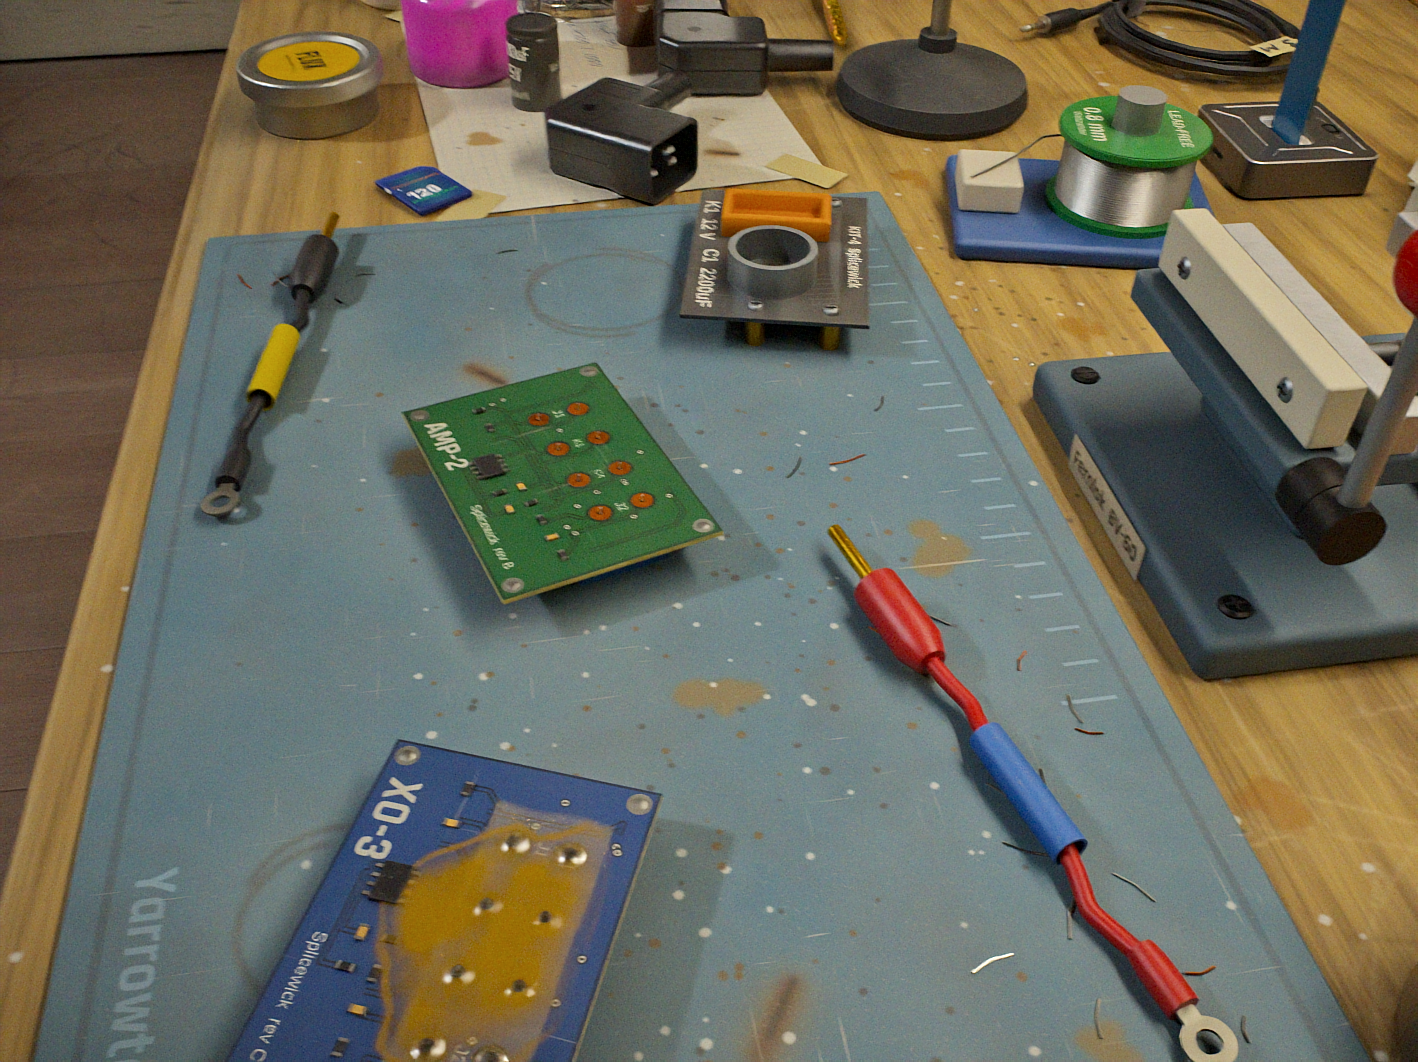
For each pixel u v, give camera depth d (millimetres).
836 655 329
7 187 2190
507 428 375
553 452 367
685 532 343
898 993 261
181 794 294
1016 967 266
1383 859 290
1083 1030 256
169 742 305
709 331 436
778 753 306
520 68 552
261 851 283
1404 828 296
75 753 306
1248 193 515
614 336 433
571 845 270
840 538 348
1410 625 326
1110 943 270
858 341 433
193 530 359
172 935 268
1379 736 316
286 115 537
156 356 426
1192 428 382
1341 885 285
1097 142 467
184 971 262
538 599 342
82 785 299
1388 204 518
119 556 356
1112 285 468
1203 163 541
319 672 322
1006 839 289
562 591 344
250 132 548
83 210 2135
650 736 309
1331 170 513
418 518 365
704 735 309
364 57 550
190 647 327
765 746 307
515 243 477
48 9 2510
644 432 374
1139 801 297
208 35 2590
